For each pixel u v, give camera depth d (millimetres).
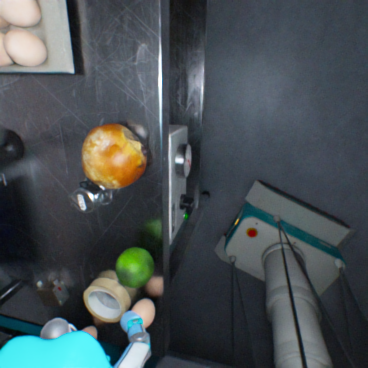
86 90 384
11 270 582
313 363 607
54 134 426
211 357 1732
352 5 918
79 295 553
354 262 1250
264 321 1514
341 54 975
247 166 1217
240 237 1088
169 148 427
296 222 1115
